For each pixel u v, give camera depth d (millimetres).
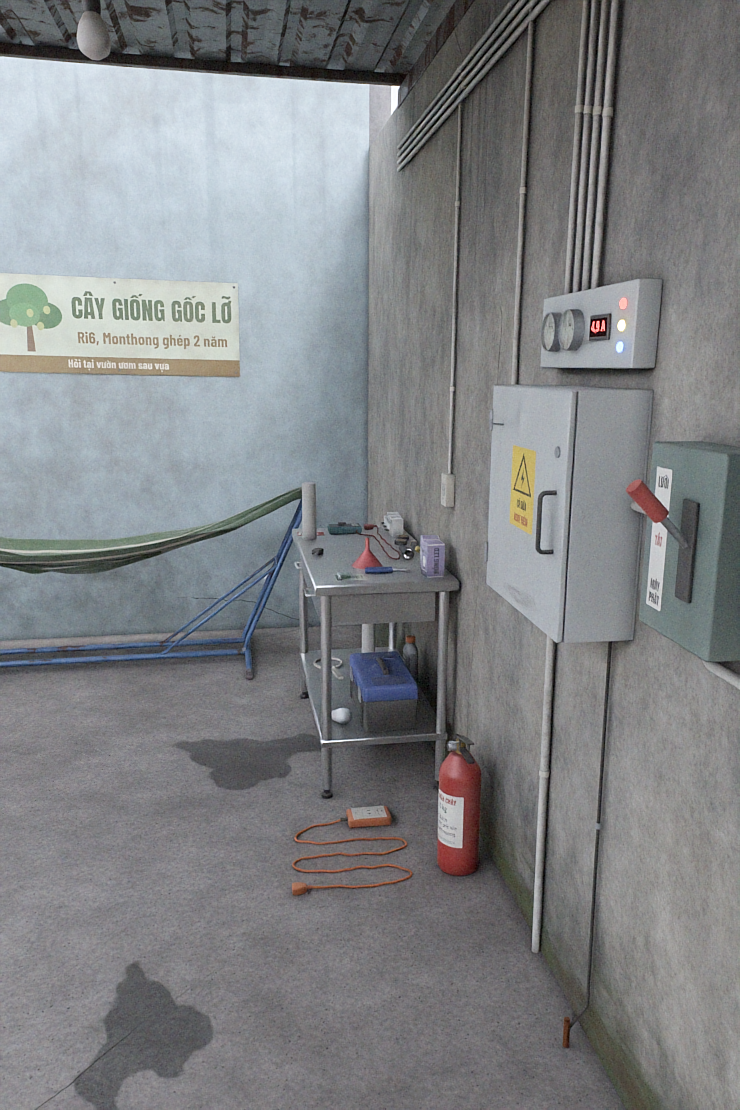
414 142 3433
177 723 3756
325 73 3677
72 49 3502
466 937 2374
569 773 2080
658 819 1648
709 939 1488
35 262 4463
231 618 5060
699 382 1456
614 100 1746
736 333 1349
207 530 4448
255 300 4686
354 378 4871
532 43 2166
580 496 1631
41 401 4615
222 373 4739
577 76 1922
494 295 2543
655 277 1595
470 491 2858
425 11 3078
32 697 4044
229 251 4608
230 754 3461
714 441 1416
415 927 2413
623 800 1794
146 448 4761
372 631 3842
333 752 3482
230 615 5055
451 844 2631
